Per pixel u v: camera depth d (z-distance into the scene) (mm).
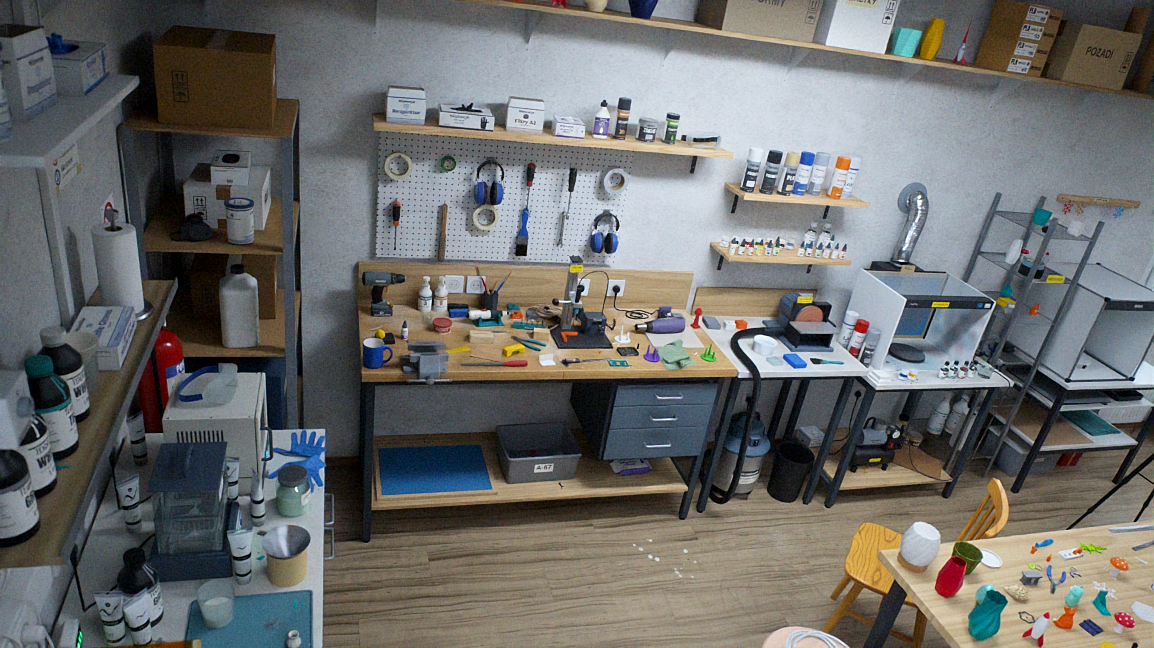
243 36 2620
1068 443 4427
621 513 3804
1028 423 4578
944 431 4668
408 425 3817
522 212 3399
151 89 2760
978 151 3935
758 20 3025
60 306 1840
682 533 3735
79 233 1989
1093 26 3447
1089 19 3734
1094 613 2292
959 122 3821
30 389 1415
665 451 3546
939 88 3698
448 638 2983
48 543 1301
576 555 3496
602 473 3740
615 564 3480
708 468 3780
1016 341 4460
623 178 3418
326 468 3782
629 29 3182
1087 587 2396
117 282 1945
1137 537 2676
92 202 2096
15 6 1534
